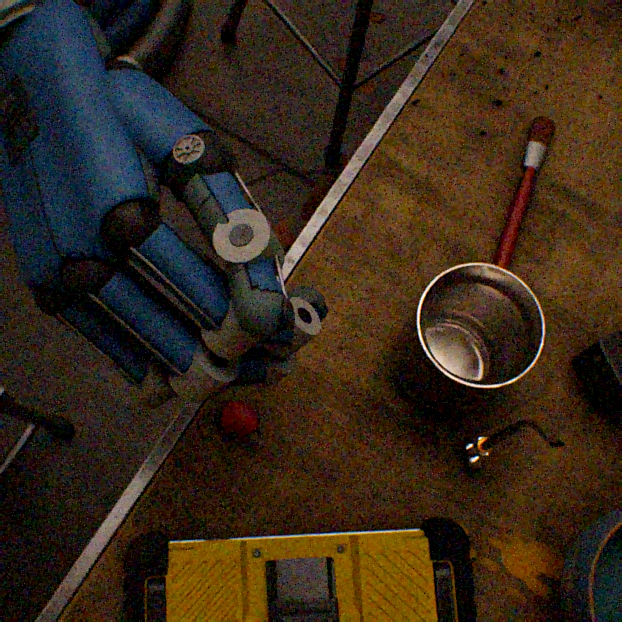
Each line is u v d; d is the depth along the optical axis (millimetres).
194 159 451
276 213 1615
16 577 1403
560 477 642
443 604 581
